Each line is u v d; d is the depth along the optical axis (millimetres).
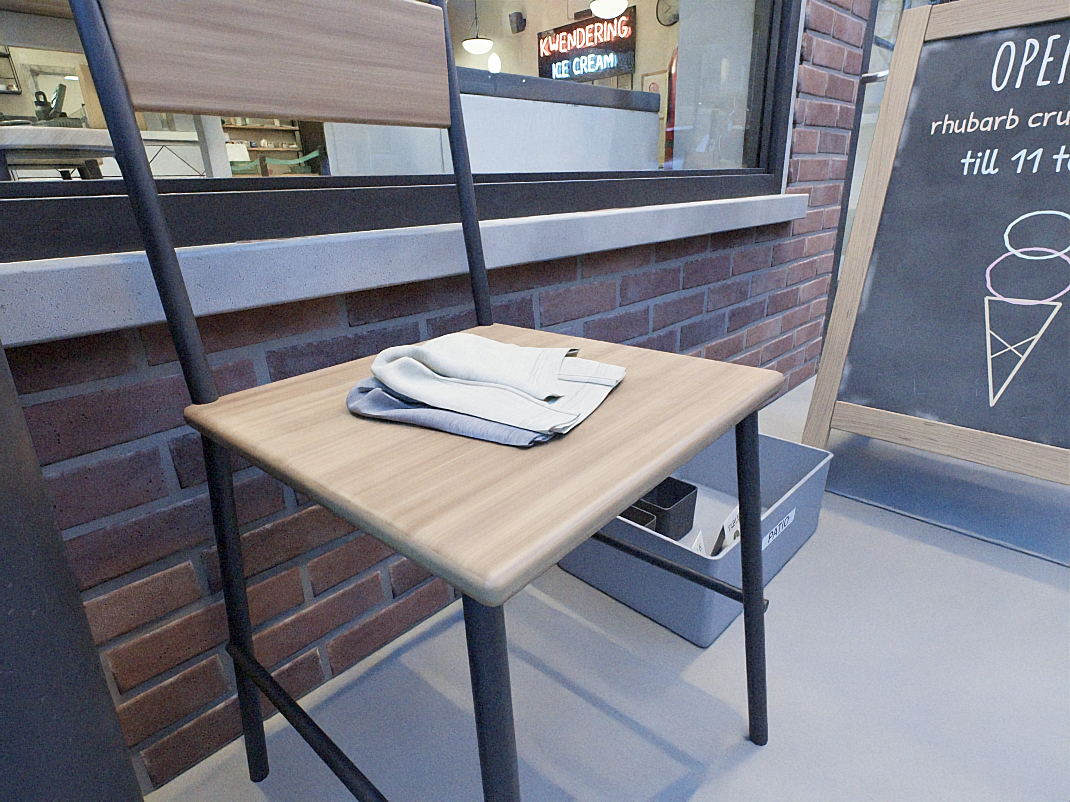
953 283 990
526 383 450
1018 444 932
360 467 369
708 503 1176
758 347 1543
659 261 1120
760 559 589
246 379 619
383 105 594
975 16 956
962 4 967
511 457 375
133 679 606
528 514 309
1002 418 949
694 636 819
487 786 318
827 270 1768
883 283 1063
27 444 223
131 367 541
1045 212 906
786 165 1443
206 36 465
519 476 350
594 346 621
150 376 556
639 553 708
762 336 1542
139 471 567
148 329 545
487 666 297
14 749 228
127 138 433
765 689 651
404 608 854
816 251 1673
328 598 757
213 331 585
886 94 1046
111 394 536
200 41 463
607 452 377
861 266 1081
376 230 704
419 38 609
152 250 455
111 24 420
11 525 214
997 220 947
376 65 580
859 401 1095
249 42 489
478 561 272
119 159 437
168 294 465
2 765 226
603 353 595
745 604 613
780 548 943
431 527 301
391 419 435
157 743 640
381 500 329
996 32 942
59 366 503
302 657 748
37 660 229
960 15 969
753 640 623
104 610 573
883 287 1063
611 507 326
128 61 431
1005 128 937
